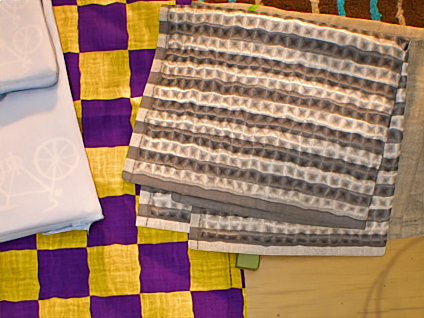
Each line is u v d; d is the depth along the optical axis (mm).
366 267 555
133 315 552
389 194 539
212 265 555
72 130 551
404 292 554
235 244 543
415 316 553
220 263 555
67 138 551
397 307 553
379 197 541
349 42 521
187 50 550
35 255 556
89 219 545
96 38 568
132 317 552
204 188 546
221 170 541
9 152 550
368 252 552
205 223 550
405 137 530
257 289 554
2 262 555
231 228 545
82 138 562
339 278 555
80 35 568
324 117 523
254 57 531
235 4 543
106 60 567
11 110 555
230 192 540
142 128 558
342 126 523
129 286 554
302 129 524
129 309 553
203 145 544
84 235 557
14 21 553
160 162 555
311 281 555
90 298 553
